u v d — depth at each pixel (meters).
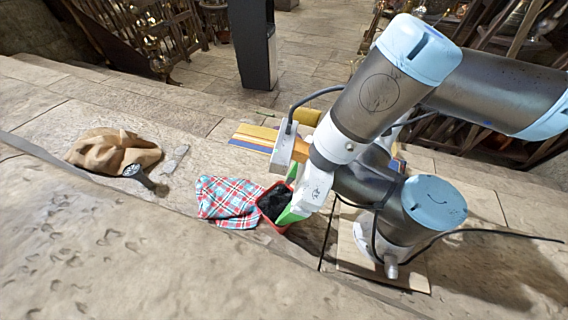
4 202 0.298
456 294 0.392
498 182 1.014
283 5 3.893
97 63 2.532
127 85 1.529
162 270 0.245
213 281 0.239
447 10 1.396
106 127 0.620
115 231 0.274
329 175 0.258
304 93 2.161
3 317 0.214
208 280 0.240
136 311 0.219
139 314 0.218
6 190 0.312
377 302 0.234
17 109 0.734
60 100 0.775
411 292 0.393
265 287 0.236
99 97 1.107
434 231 0.277
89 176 0.552
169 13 2.123
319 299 0.230
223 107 1.373
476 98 0.185
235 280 0.240
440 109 0.216
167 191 0.527
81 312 0.218
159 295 0.229
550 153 1.365
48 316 0.215
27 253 0.254
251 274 0.245
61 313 0.217
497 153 1.488
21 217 0.284
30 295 0.226
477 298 0.388
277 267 0.253
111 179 0.548
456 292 0.394
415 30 0.127
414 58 0.132
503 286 0.401
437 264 0.425
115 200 0.309
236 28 1.725
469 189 0.766
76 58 2.247
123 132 0.526
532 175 1.279
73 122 0.693
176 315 0.218
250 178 0.557
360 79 0.166
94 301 0.224
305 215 0.278
